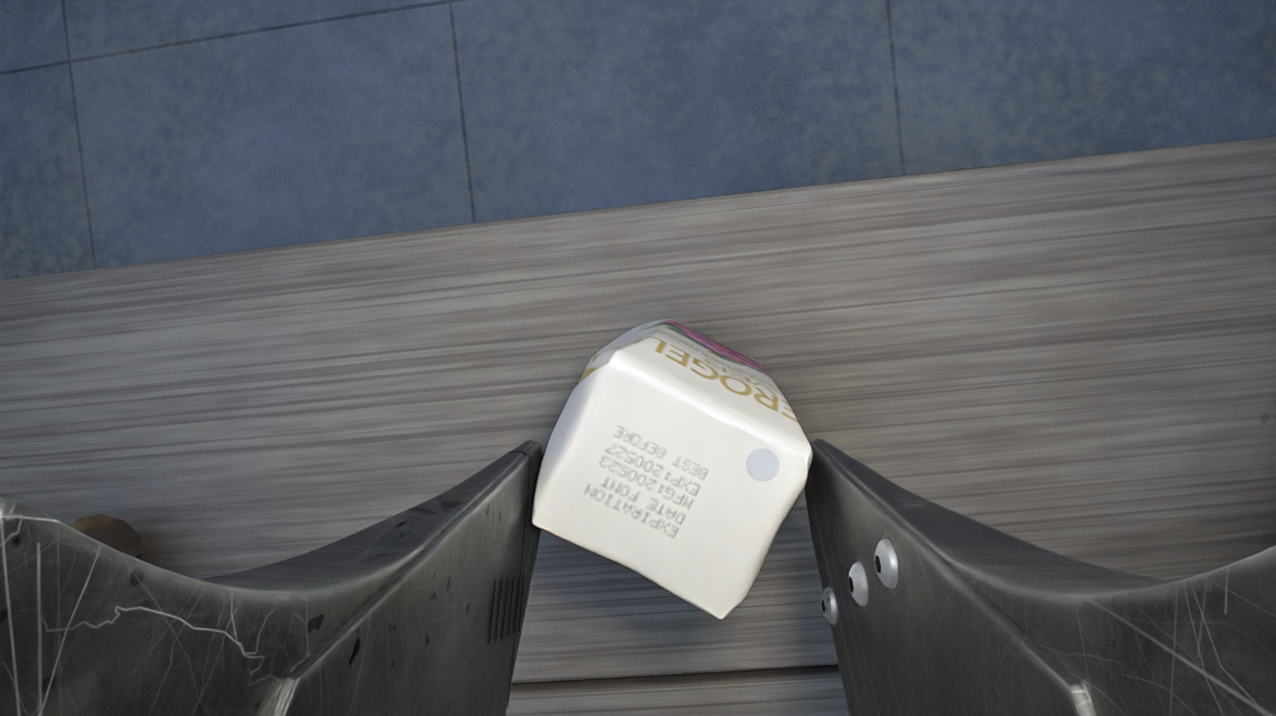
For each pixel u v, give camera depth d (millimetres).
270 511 238
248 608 51
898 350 219
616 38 1025
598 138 1036
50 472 244
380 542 84
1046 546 219
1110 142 982
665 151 1030
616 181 1038
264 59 1067
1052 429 217
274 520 238
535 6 1031
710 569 123
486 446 231
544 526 126
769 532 122
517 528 123
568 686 237
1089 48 976
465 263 228
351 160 1067
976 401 218
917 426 220
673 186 1032
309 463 236
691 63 1020
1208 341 212
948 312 217
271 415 236
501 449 231
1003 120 991
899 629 90
